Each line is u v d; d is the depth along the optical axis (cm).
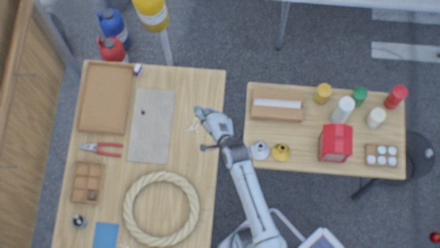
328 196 317.6
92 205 229.7
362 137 250.2
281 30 320.8
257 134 250.5
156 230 226.6
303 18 351.9
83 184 232.0
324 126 235.5
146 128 239.3
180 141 238.0
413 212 315.0
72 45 346.0
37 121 226.3
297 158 247.2
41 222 312.9
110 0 339.3
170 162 235.2
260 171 322.0
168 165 234.8
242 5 354.6
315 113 253.6
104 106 242.5
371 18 352.0
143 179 229.8
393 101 244.8
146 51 344.8
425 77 339.9
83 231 226.5
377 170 245.6
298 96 250.7
